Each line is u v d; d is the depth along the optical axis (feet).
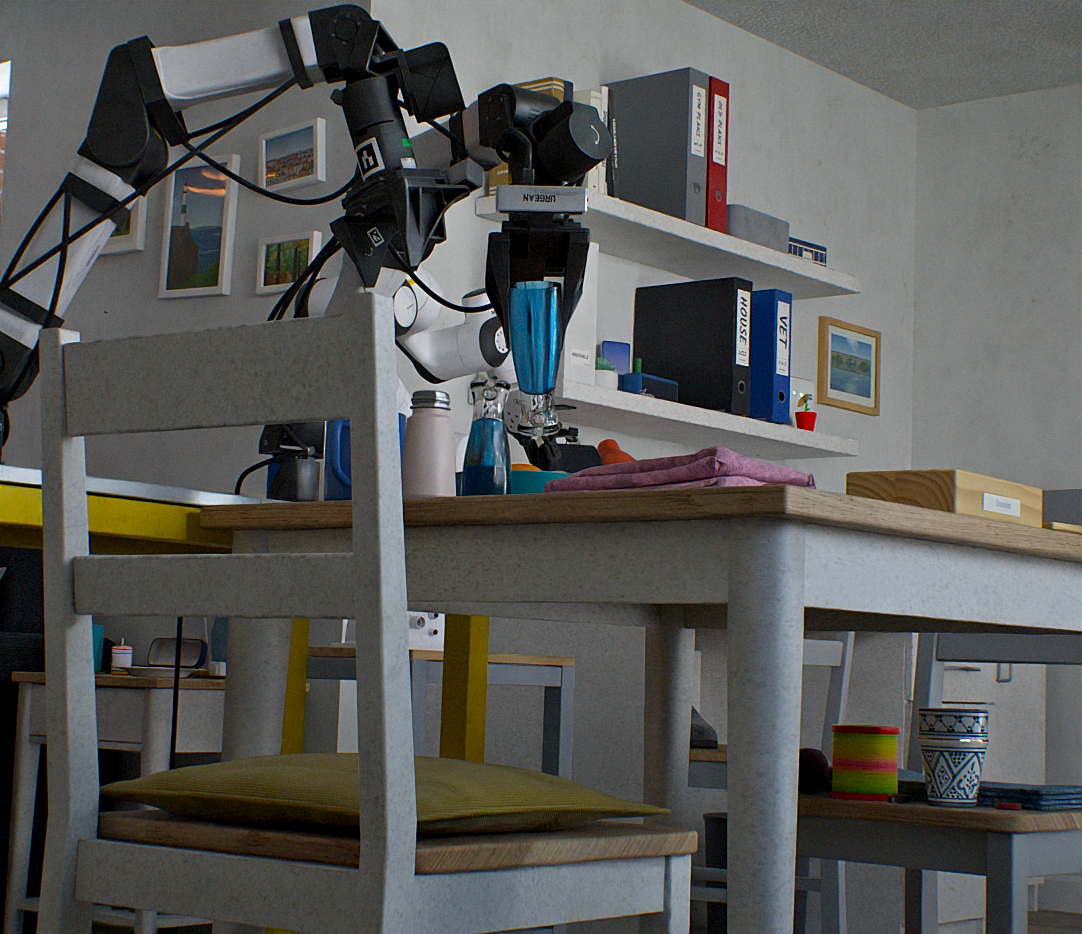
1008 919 7.315
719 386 15.751
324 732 13.708
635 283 16.398
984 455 19.179
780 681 5.470
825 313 18.591
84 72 16.192
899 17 17.293
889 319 19.471
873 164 19.374
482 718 8.141
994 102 19.519
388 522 5.028
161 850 5.508
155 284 15.347
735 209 16.184
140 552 8.009
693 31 17.184
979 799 7.784
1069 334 18.767
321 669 11.303
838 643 13.567
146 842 5.669
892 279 19.550
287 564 5.229
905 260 19.758
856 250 19.061
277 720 6.778
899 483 6.363
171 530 6.831
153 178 6.802
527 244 6.957
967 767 7.624
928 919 9.015
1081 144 18.898
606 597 5.848
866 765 7.871
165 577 5.507
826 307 18.609
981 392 19.271
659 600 5.728
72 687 5.723
